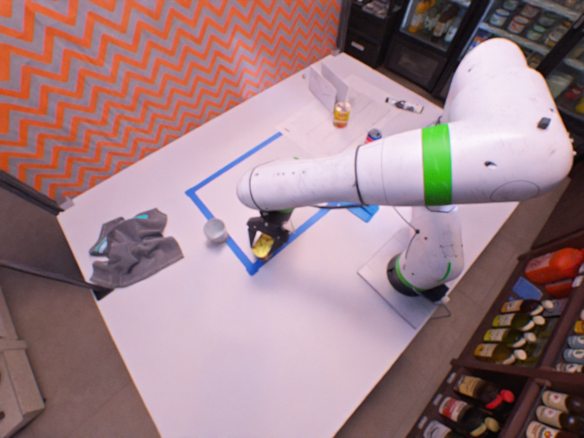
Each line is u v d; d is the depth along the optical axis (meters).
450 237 0.624
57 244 1.751
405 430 1.244
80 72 0.754
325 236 0.918
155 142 1.094
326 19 1.275
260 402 0.682
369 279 0.826
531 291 1.434
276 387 0.699
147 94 0.935
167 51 0.881
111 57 0.782
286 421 0.662
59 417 1.277
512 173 0.280
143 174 1.065
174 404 0.681
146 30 0.797
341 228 0.933
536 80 0.308
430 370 1.368
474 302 1.537
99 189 1.030
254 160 1.094
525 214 1.828
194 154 1.115
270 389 0.697
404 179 0.340
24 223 1.835
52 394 1.325
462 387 1.162
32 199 0.868
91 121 0.866
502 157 0.280
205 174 1.061
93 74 0.780
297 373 0.714
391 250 0.873
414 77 2.471
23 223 1.835
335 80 1.187
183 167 1.080
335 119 1.148
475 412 0.999
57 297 1.574
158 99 0.976
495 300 1.529
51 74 0.711
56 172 0.898
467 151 0.297
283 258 0.880
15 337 1.437
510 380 1.006
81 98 0.801
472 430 0.976
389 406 1.293
